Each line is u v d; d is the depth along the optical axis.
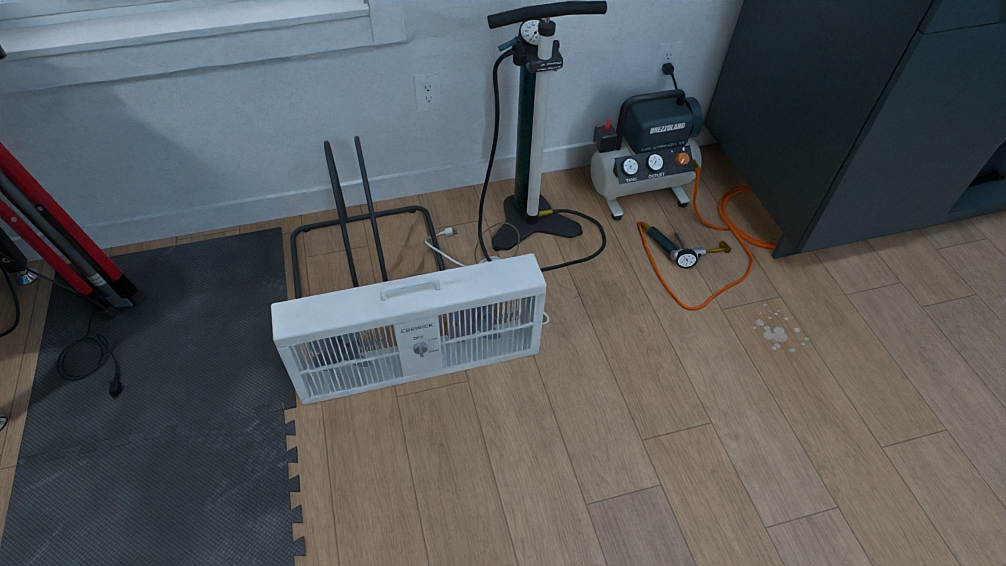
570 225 1.968
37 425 1.552
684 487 1.484
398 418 1.582
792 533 1.423
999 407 1.622
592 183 2.107
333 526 1.420
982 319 1.789
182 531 1.404
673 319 1.776
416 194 2.062
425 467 1.506
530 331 1.629
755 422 1.588
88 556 1.370
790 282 1.862
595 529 1.423
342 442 1.542
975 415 1.607
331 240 1.939
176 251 1.897
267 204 1.939
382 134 1.872
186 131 1.705
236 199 1.913
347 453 1.525
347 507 1.446
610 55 1.868
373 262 1.888
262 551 1.380
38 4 1.462
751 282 1.860
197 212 1.895
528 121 1.731
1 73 1.459
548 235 1.963
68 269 1.604
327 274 1.858
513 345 1.681
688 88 2.038
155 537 1.395
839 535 1.422
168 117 1.662
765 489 1.484
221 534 1.401
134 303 1.734
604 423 1.581
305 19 1.537
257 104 1.699
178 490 1.459
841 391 1.644
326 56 1.647
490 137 1.983
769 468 1.515
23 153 1.635
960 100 1.470
